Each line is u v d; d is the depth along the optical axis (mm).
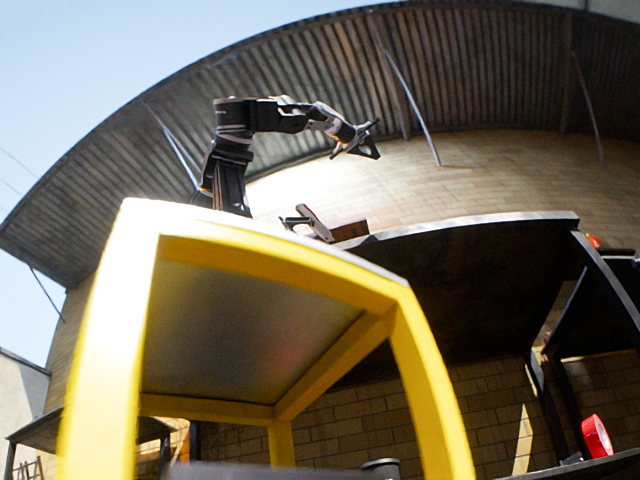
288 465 552
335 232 1196
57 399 2396
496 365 892
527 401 805
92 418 147
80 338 2470
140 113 1270
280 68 931
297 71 944
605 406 591
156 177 1864
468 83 604
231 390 526
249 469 227
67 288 2971
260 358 436
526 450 787
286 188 1700
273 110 351
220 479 219
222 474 220
